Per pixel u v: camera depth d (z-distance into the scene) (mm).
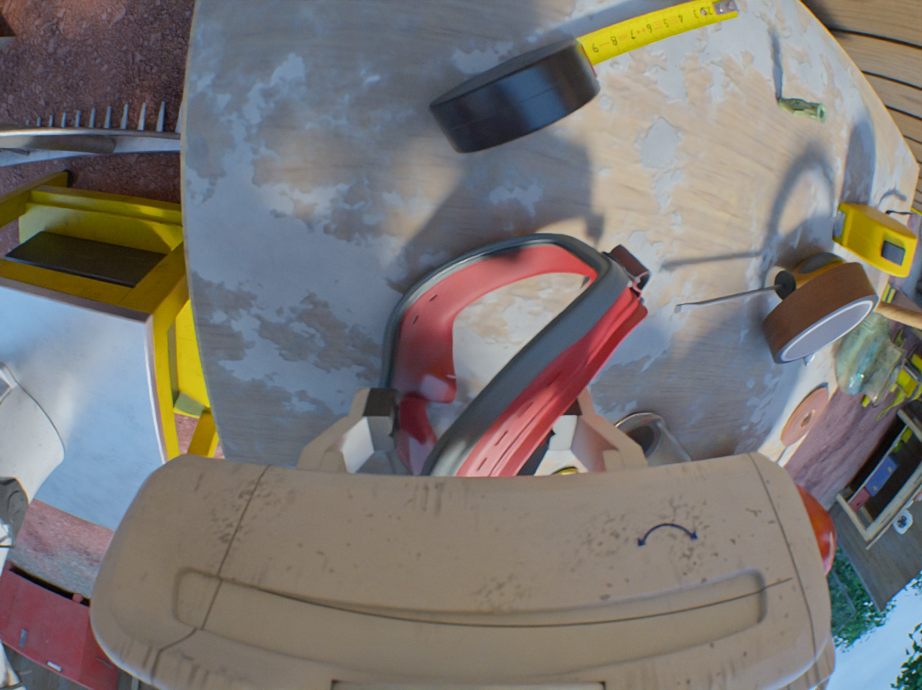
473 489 99
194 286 155
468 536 87
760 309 219
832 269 157
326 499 97
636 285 154
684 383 240
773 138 155
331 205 149
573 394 130
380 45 119
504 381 117
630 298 136
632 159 156
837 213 186
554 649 64
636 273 140
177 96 485
